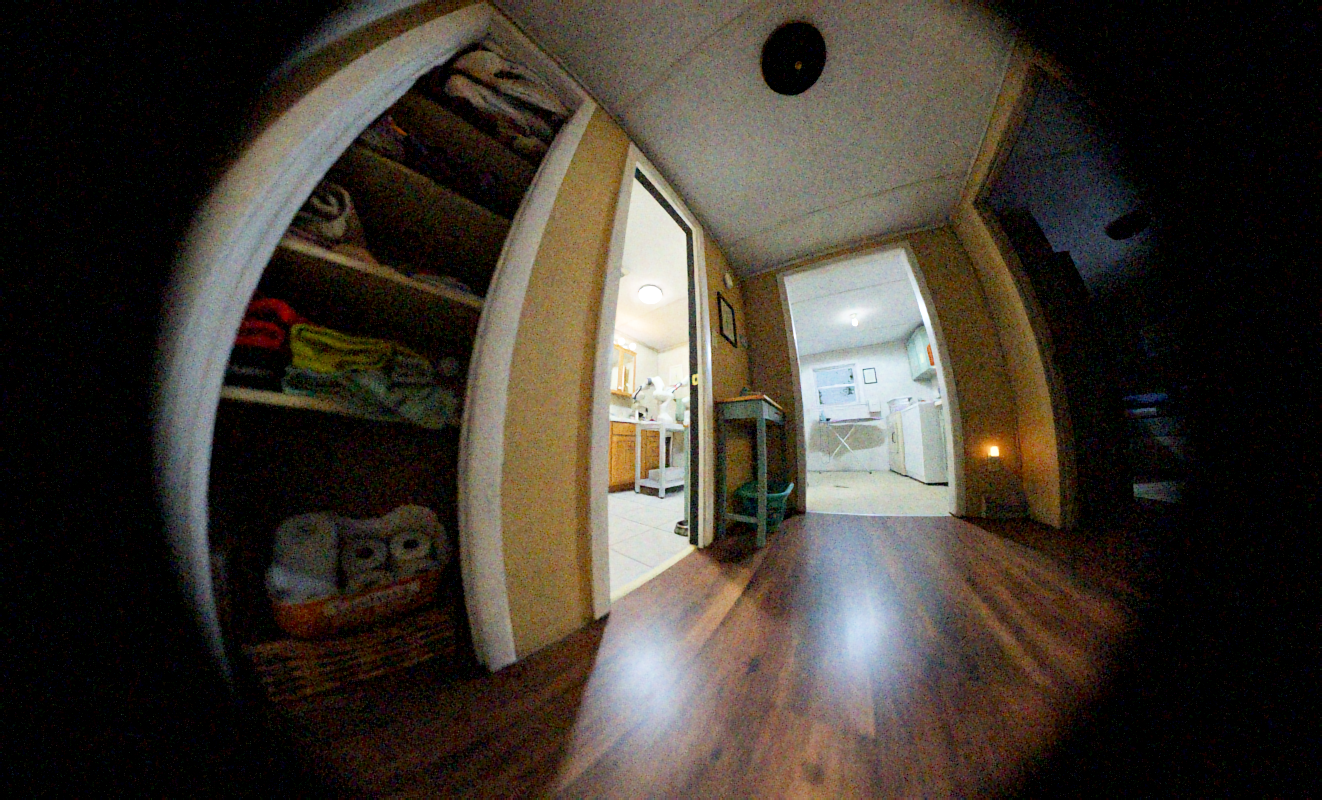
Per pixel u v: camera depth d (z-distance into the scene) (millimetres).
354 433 405
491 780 119
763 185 1156
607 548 616
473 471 377
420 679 229
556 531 514
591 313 665
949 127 505
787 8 306
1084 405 497
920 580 539
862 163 869
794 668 357
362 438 421
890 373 3126
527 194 513
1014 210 691
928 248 1131
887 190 977
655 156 1010
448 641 324
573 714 260
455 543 593
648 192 1119
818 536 1097
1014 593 307
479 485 381
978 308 937
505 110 423
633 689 332
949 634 302
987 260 788
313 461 310
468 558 358
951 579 484
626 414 3296
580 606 523
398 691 187
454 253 580
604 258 717
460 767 121
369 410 275
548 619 445
